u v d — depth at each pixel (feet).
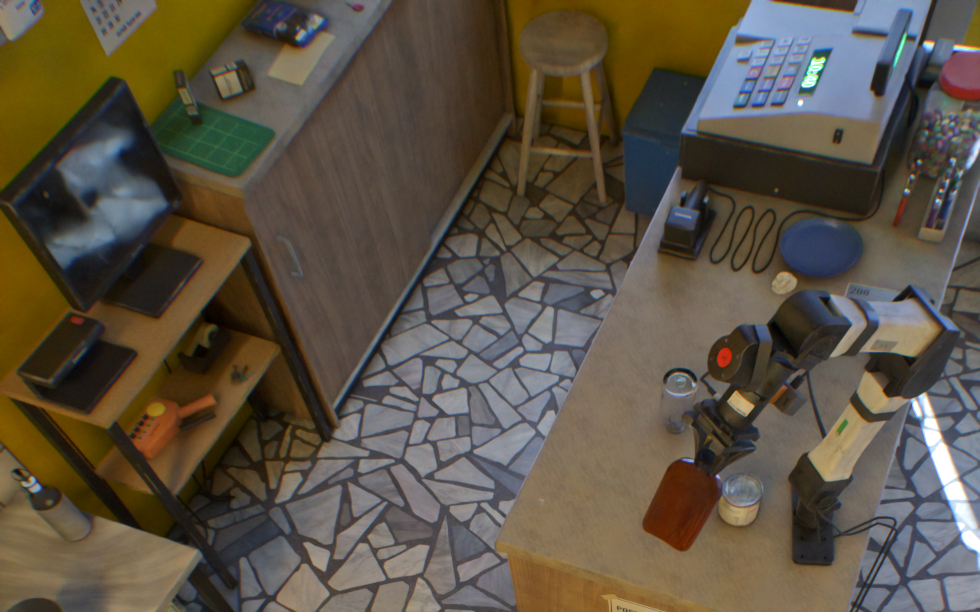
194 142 7.518
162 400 8.006
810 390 4.925
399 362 10.172
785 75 6.553
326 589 8.825
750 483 5.403
